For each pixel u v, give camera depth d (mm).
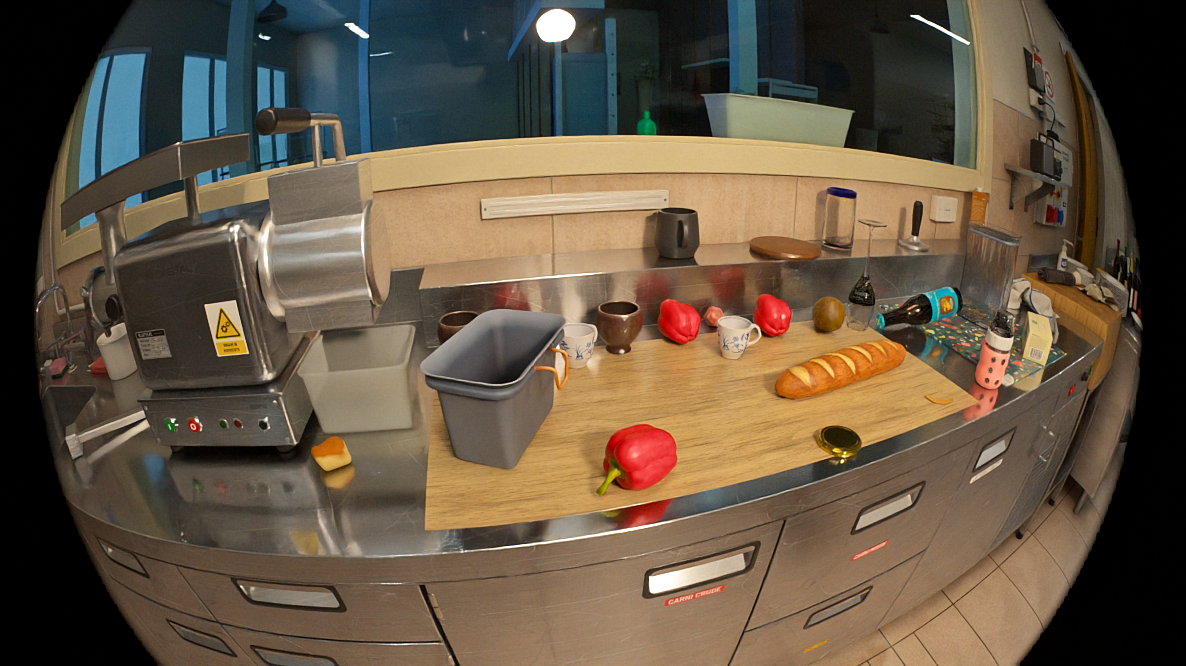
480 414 579
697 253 1101
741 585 654
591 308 999
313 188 565
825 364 760
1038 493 1053
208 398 550
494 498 567
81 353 839
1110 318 874
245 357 555
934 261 1175
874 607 864
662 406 754
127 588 438
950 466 704
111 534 376
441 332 847
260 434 590
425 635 559
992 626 891
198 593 465
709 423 706
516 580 544
